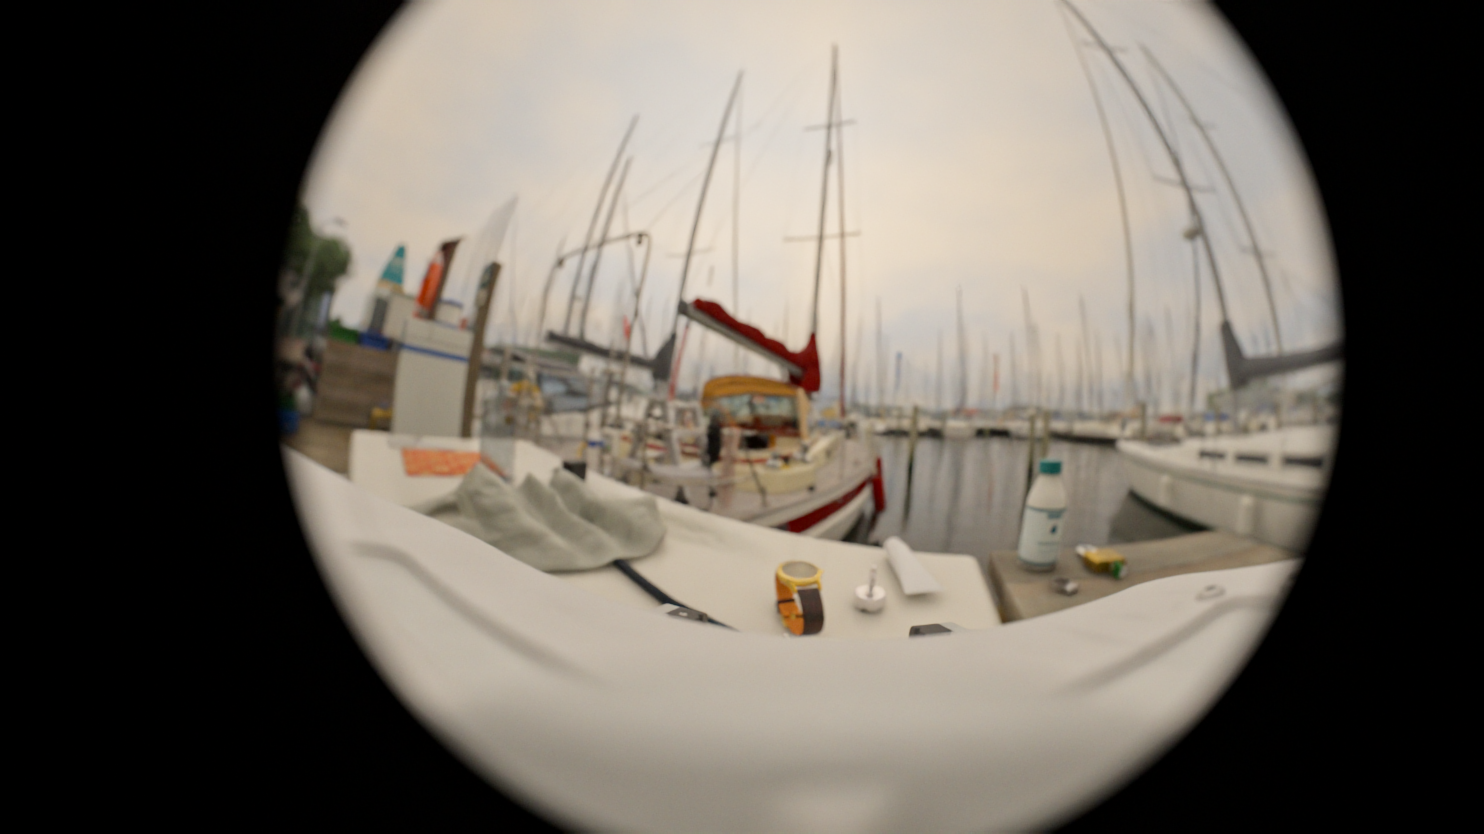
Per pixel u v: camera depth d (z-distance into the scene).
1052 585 0.267
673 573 0.306
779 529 2.527
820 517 3.023
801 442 3.517
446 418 0.780
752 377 4.930
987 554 3.561
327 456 0.641
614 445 1.781
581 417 5.316
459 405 0.837
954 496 6.895
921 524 4.980
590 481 0.578
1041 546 0.321
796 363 6.519
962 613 0.252
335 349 1.026
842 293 10.844
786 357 6.062
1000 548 3.706
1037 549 0.324
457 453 0.458
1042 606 0.236
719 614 0.245
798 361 6.518
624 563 0.284
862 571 0.363
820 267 8.211
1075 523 4.228
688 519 0.489
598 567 0.276
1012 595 0.273
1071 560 0.326
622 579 0.267
